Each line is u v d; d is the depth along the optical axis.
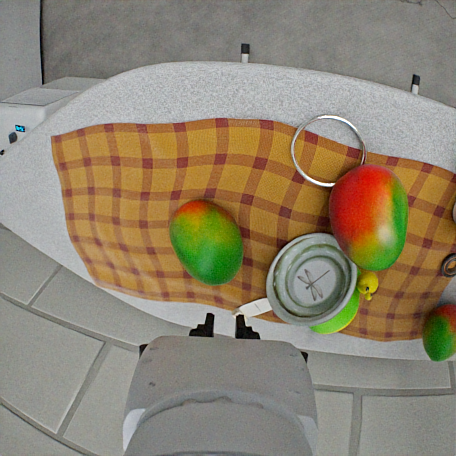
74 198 0.380
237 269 0.293
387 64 0.857
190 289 0.423
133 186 0.346
